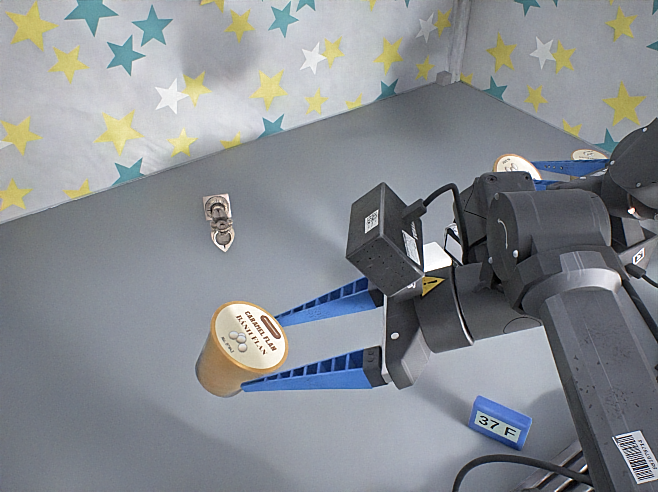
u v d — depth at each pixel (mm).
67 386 834
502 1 1398
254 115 1316
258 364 488
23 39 980
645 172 514
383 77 1476
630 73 1210
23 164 1085
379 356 443
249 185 1217
